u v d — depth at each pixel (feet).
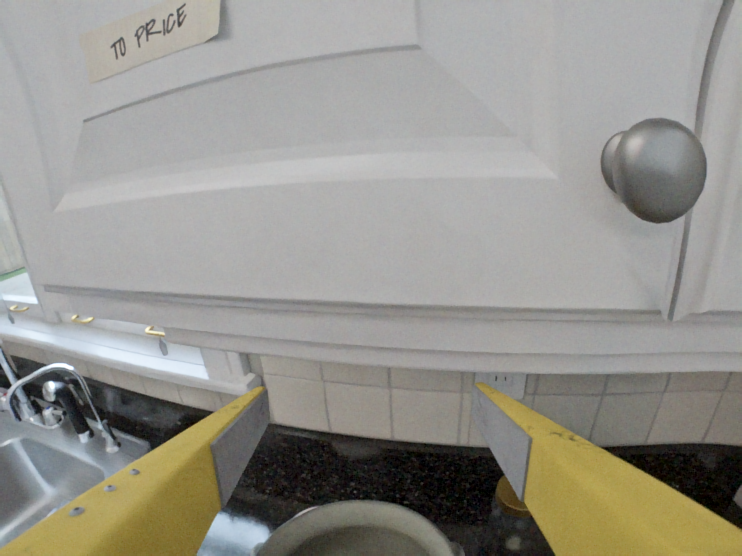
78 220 0.563
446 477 1.870
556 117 0.360
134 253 0.551
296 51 0.396
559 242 0.403
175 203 0.500
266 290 0.512
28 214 0.598
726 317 0.396
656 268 0.382
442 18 0.357
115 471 2.008
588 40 0.319
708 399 1.435
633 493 0.197
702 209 0.364
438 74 0.382
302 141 0.452
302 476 2.097
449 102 0.394
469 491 1.876
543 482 0.292
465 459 1.798
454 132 0.409
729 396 1.404
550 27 0.327
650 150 0.268
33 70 0.499
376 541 1.318
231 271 0.516
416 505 1.858
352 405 1.892
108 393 2.387
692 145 0.256
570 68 0.336
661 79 0.312
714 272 0.365
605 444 1.649
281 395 1.983
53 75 0.496
